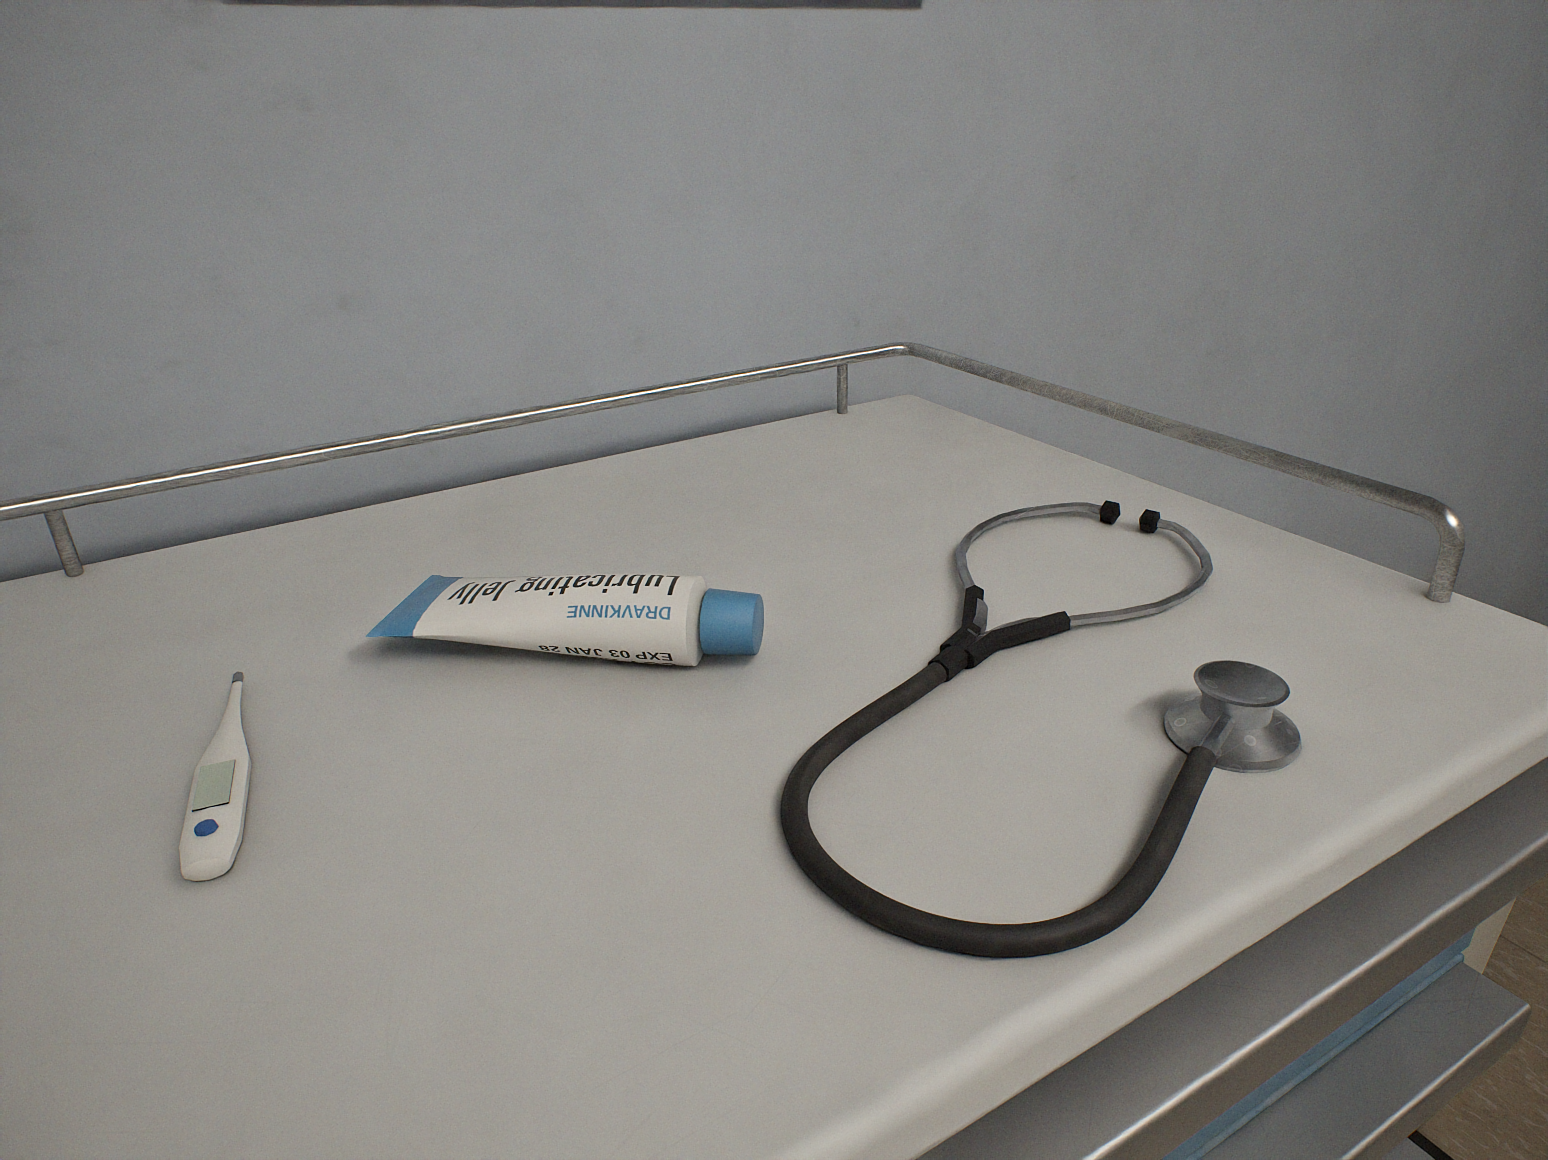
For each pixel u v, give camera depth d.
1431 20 1.051
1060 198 0.880
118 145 0.535
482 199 0.638
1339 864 0.330
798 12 0.700
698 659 0.429
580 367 0.711
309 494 0.648
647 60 0.659
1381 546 1.401
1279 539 0.534
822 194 0.760
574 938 0.298
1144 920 0.298
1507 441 1.482
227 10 0.539
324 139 0.582
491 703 0.412
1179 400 1.062
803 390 0.815
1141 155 0.911
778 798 0.353
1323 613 0.461
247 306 0.593
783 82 0.712
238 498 0.628
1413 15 1.033
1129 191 0.919
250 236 0.581
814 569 0.516
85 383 0.566
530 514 0.591
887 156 0.777
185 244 0.566
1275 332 1.105
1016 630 0.436
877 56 0.742
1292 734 0.368
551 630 0.420
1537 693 0.399
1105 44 0.845
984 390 0.915
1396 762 0.362
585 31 0.634
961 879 0.315
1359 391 1.232
